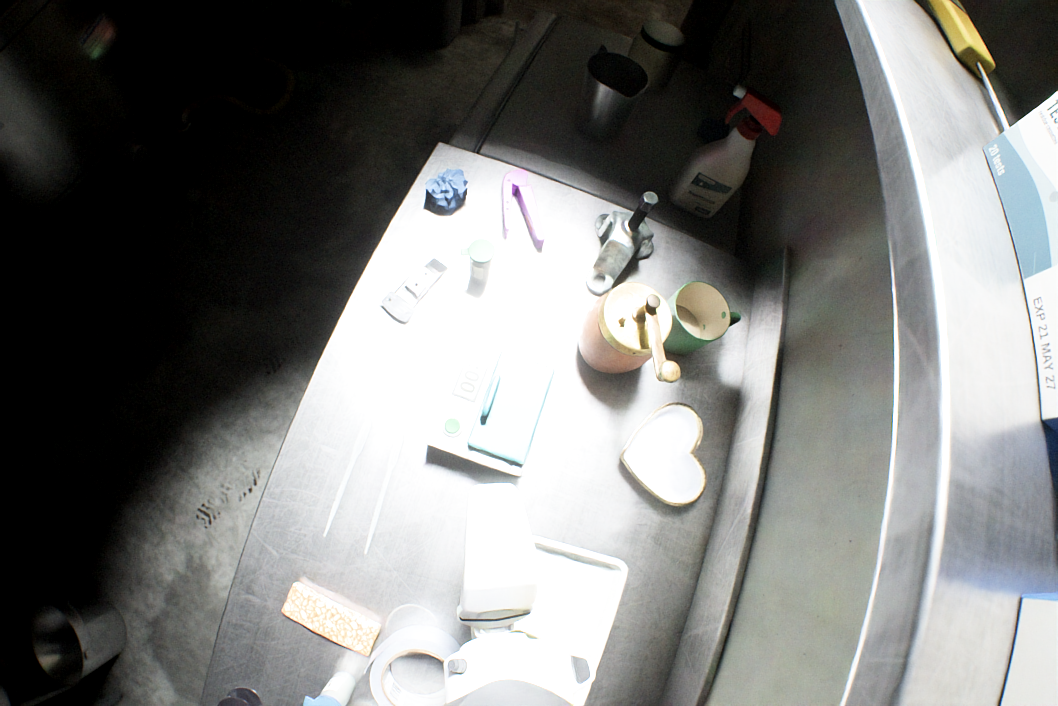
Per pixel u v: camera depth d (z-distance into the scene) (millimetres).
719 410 574
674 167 755
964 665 65
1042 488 86
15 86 622
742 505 478
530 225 586
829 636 285
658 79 831
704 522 526
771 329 555
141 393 1205
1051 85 173
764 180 743
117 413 1165
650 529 513
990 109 167
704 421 566
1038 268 104
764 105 487
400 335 530
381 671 377
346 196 1550
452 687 233
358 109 1682
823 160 547
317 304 1414
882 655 73
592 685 445
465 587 248
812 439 417
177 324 1298
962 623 68
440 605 448
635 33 2165
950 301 96
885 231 386
